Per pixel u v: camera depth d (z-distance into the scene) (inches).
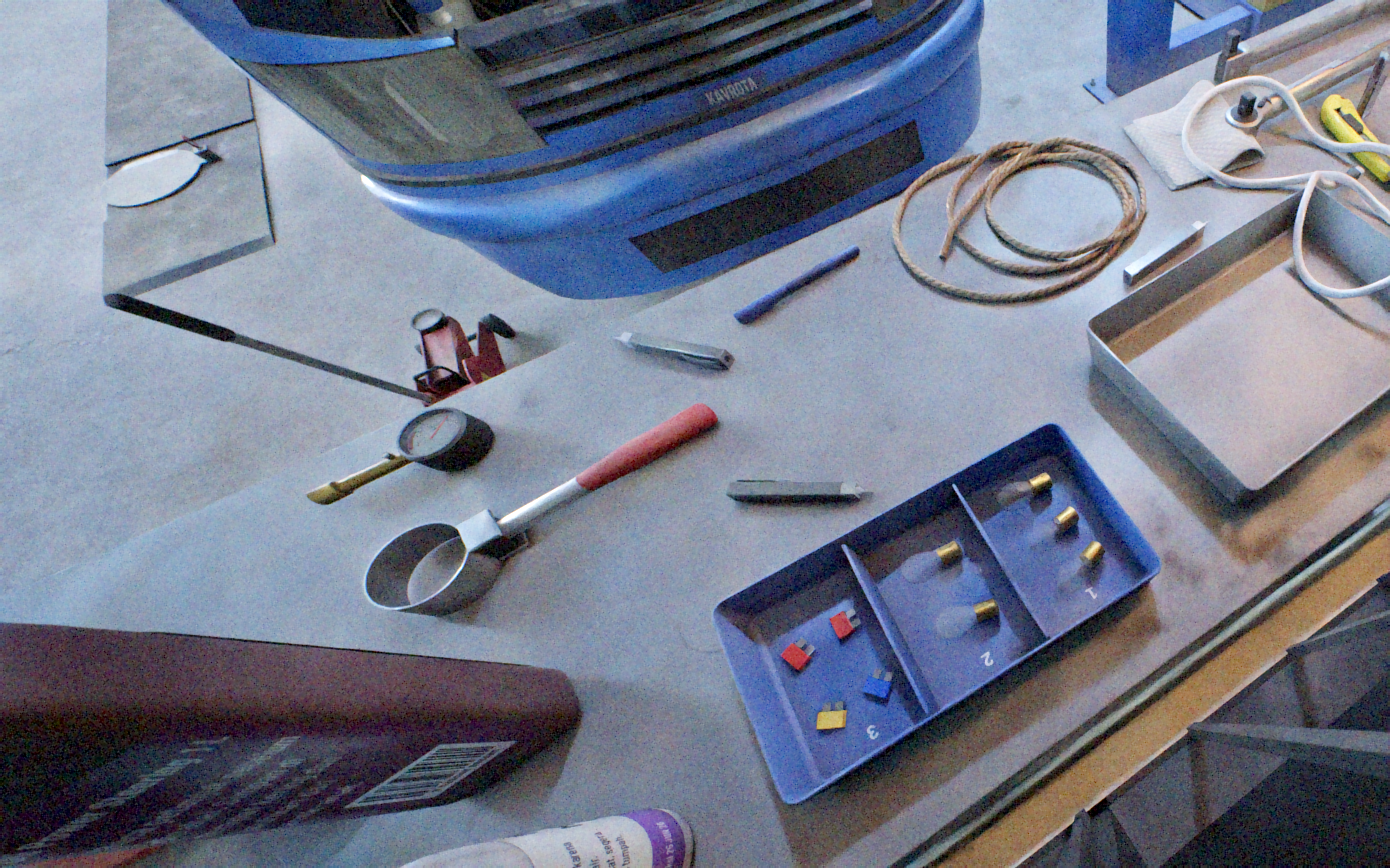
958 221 18.50
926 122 51.07
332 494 14.59
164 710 7.00
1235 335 16.84
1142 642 13.36
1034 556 14.09
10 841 6.75
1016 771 12.27
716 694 12.98
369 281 64.21
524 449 15.68
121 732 6.74
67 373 59.34
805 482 14.58
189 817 8.04
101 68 81.71
